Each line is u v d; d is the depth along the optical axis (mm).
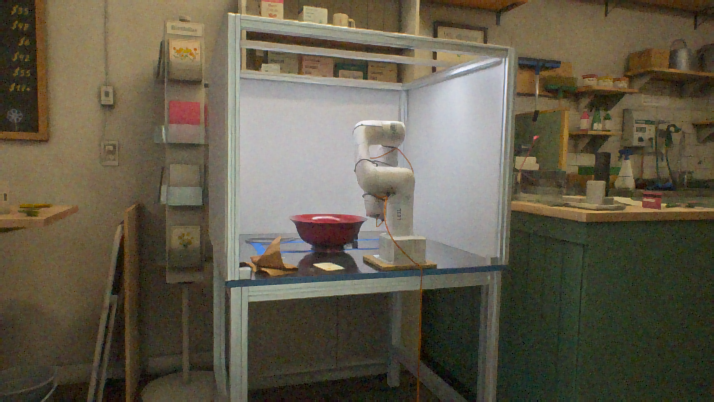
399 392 2258
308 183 2117
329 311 2284
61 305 2248
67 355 2273
